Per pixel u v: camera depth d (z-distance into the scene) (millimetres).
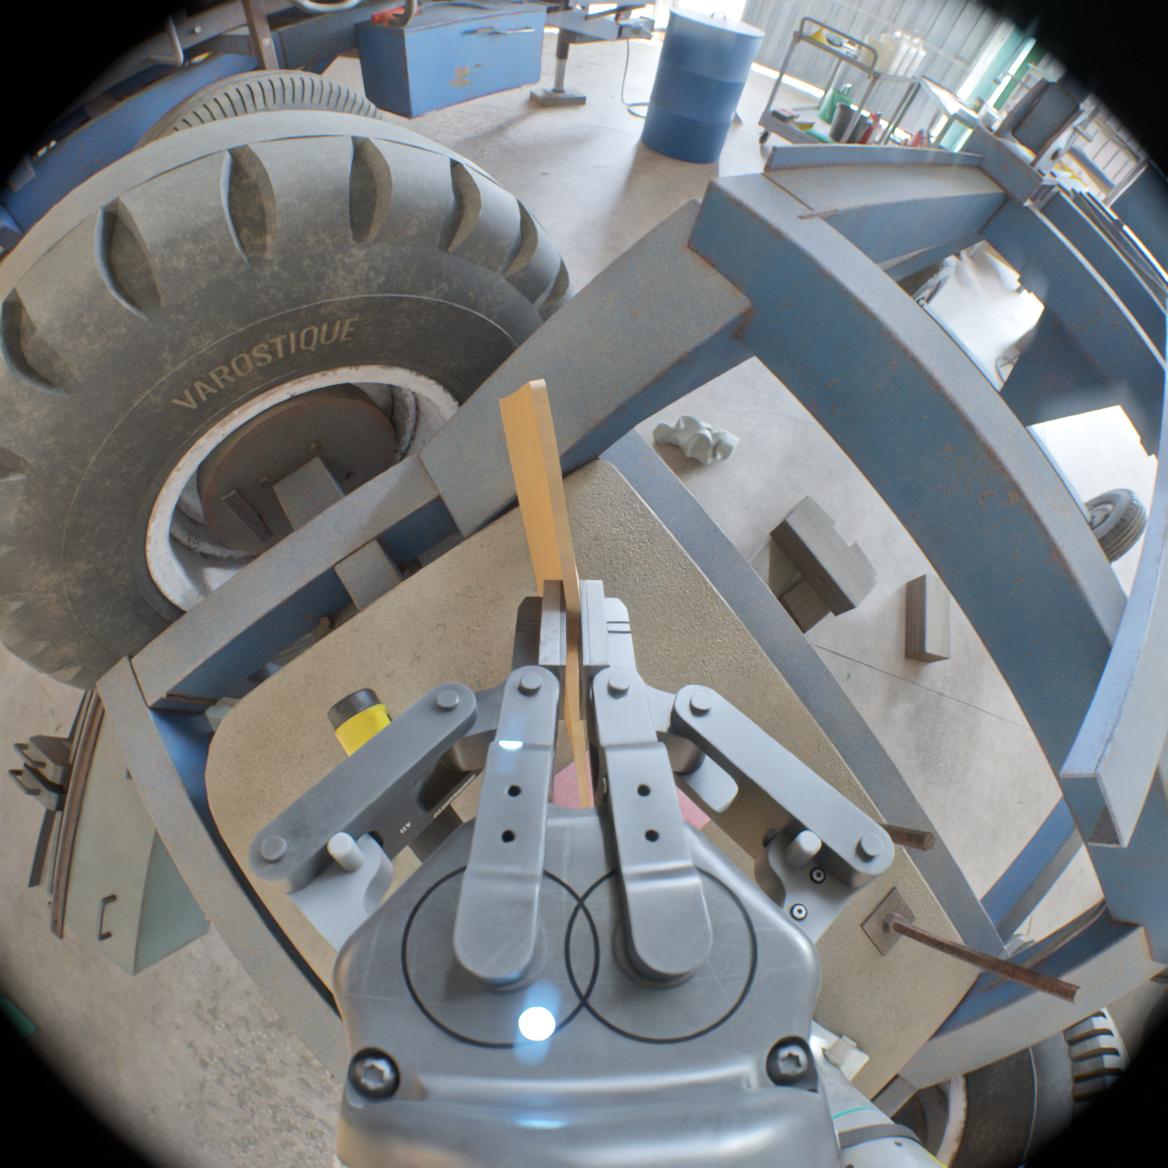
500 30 849
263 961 378
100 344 247
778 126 2027
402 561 620
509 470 497
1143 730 189
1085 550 256
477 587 464
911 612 1370
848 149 335
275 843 72
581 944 67
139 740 420
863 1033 377
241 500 586
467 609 458
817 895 78
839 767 460
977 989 391
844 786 455
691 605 486
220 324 318
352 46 805
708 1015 58
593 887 75
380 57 808
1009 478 262
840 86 2719
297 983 378
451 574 465
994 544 300
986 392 280
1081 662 267
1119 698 200
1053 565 260
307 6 493
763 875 87
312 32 688
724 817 104
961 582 347
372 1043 51
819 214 311
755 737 100
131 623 516
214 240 258
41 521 300
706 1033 55
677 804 82
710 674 470
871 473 372
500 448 497
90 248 198
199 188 229
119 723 419
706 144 1892
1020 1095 305
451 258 439
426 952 64
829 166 351
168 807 407
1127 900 271
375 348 492
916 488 340
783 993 60
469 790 414
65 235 189
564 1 1015
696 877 69
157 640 453
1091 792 294
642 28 1658
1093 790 291
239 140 244
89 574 395
